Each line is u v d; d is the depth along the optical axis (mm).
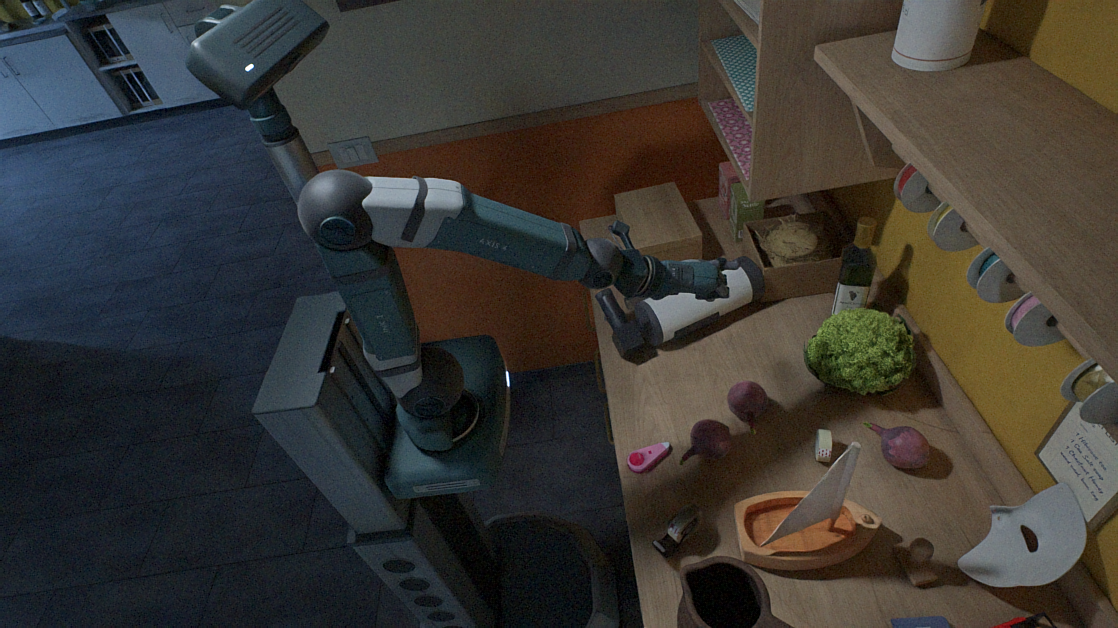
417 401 942
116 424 2684
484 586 1532
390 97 1619
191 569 2129
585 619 1568
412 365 899
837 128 1067
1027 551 879
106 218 4043
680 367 1279
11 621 2096
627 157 1799
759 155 1092
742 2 1074
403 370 901
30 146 5157
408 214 740
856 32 952
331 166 1746
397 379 916
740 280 1303
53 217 4172
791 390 1196
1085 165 631
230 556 2141
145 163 4557
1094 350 492
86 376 2944
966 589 903
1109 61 685
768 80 996
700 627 763
